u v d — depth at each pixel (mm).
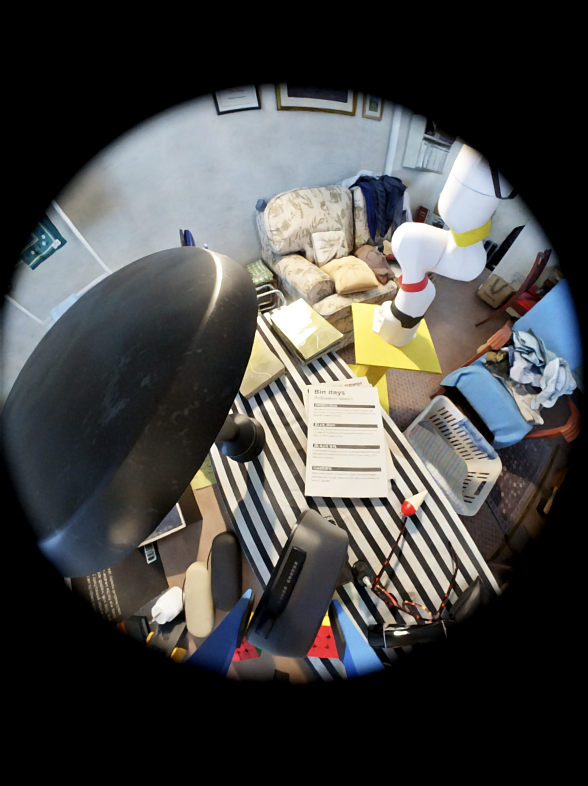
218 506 322
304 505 267
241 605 56
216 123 483
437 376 1142
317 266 1038
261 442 245
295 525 74
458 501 577
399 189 825
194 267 56
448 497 609
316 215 866
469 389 838
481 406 787
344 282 861
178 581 245
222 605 201
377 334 625
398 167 917
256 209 927
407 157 822
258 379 364
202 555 274
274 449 317
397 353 577
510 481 705
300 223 865
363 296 943
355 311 694
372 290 956
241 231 1086
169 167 576
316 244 946
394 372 1200
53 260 556
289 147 710
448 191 183
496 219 1467
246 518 263
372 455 282
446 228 1314
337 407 331
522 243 915
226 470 306
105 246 707
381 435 294
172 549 278
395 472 272
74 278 709
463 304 1490
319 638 129
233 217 980
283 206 789
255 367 379
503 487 702
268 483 290
